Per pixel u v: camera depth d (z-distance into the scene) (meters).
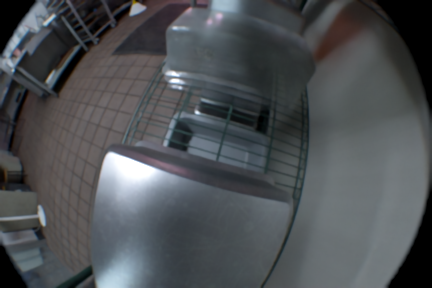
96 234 0.093
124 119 0.828
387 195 0.054
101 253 0.088
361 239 0.072
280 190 0.116
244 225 0.101
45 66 0.627
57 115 0.847
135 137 0.807
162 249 0.095
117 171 0.108
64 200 0.680
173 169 0.111
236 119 0.597
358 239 0.078
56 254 0.506
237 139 0.541
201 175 0.112
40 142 0.777
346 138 0.173
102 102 0.859
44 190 0.670
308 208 0.238
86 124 0.820
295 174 0.340
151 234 0.097
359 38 0.081
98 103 0.858
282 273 0.201
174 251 0.095
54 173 0.721
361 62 0.105
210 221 0.101
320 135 0.264
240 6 0.199
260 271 0.090
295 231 0.246
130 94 0.870
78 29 0.737
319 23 0.217
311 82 0.323
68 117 0.836
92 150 0.779
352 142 0.155
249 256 0.094
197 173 0.112
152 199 0.104
